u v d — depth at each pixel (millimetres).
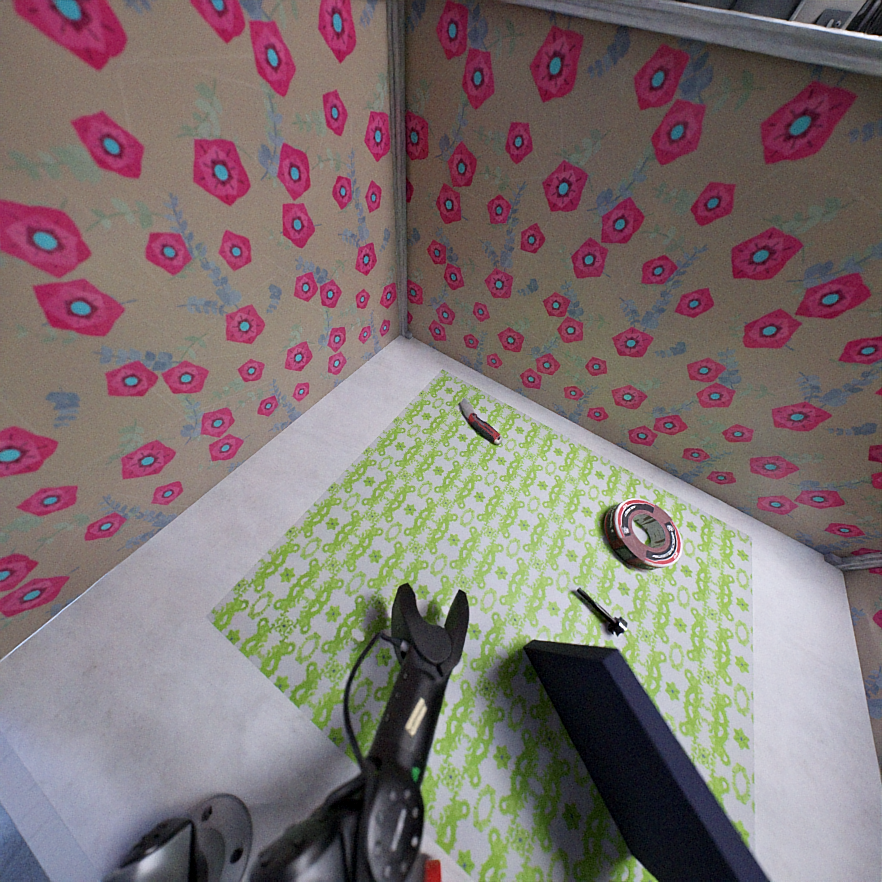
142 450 462
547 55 404
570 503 680
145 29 279
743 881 232
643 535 657
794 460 580
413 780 286
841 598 630
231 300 463
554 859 392
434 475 681
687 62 350
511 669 499
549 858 392
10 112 245
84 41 256
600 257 527
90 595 493
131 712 425
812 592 631
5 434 331
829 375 469
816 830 435
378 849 241
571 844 400
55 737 404
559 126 444
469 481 683
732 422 595
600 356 651
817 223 377
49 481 384
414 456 703
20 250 281
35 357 322
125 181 314
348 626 506
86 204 300
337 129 471
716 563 640
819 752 485
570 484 708
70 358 345
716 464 675
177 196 354
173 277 388
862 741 499
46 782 382
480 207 578
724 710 500
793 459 580
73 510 423
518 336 730
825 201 363
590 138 435
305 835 230
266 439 675
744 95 344
